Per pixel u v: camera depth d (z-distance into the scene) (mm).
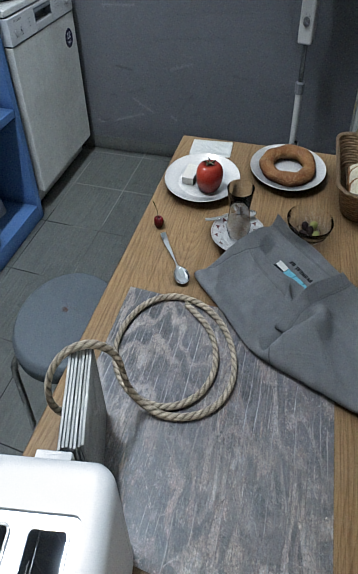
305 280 739
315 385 581
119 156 2666
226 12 2066
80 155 2704
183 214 895
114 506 353
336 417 565
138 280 765
